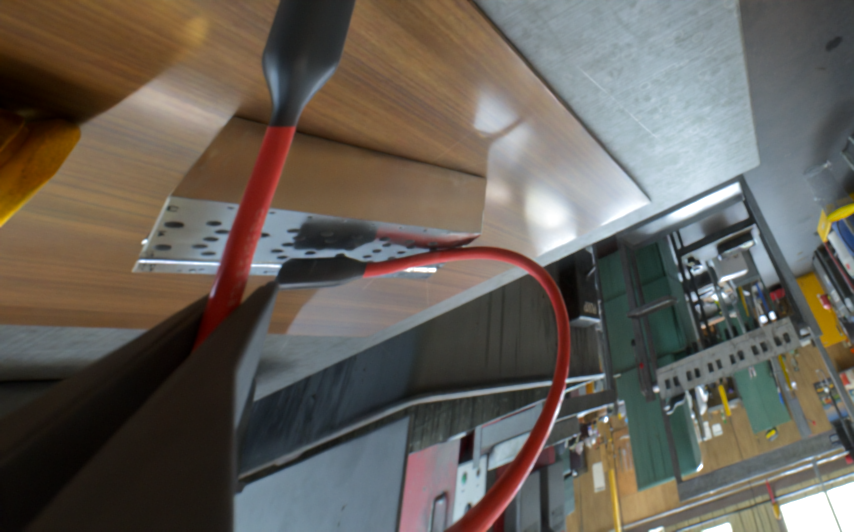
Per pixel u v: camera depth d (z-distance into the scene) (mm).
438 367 374
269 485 340
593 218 224
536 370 513
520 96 130
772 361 4211
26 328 151
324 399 379
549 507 1525
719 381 3928
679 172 217
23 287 129
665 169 209
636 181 210
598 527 7008
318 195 108
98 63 84
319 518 306
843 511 6005
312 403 382
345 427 342
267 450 371
